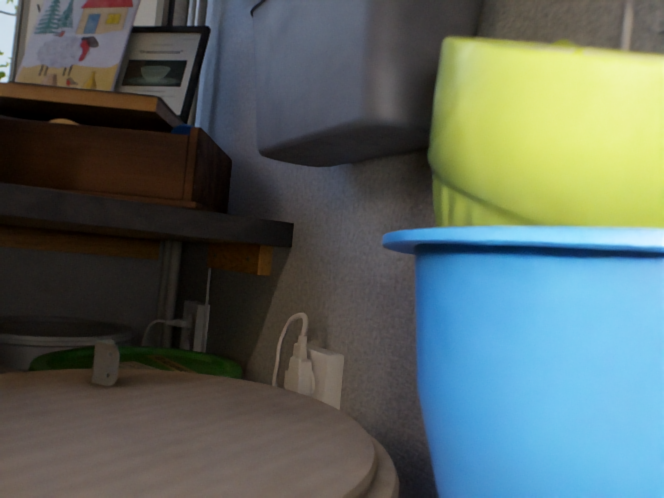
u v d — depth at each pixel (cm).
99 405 44.9
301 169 77.5
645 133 13.1
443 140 19.3
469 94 17.3
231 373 75.0
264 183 87.7
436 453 19.8
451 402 17.8
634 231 12.0
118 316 123.6
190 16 118.6
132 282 125.1
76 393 47.8
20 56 109.1
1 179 70.9
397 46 43.2
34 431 37.5
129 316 124.9
